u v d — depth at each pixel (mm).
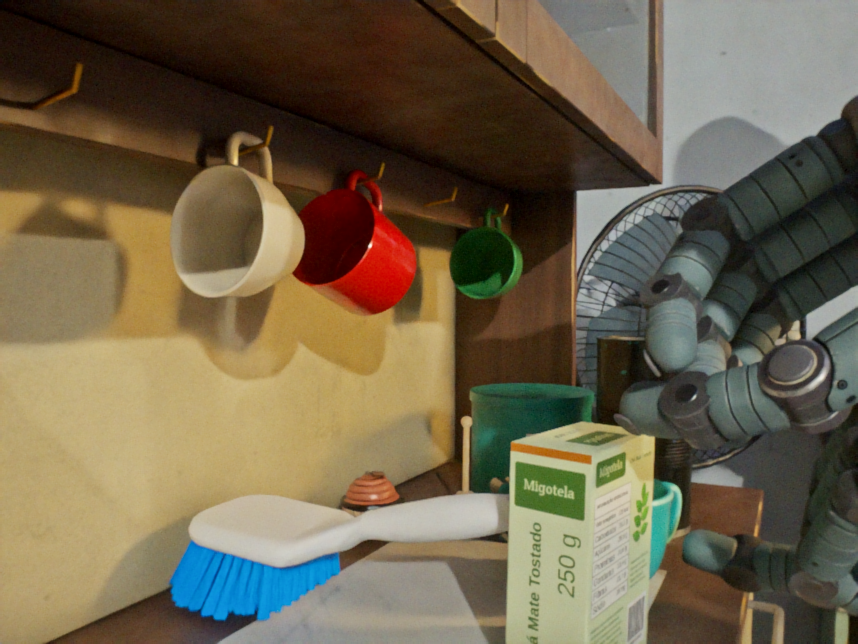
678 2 1391
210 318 612
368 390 842
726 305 403
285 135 560
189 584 527
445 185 816
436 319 997
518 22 439
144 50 424
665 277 389
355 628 508
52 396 481
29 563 467
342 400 794
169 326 572
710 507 813
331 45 417
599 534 413
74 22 379
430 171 782
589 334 1034
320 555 523
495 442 814
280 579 517
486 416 824
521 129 623
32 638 468
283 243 466
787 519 1324
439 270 1003
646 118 847
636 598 462
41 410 474
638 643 469
